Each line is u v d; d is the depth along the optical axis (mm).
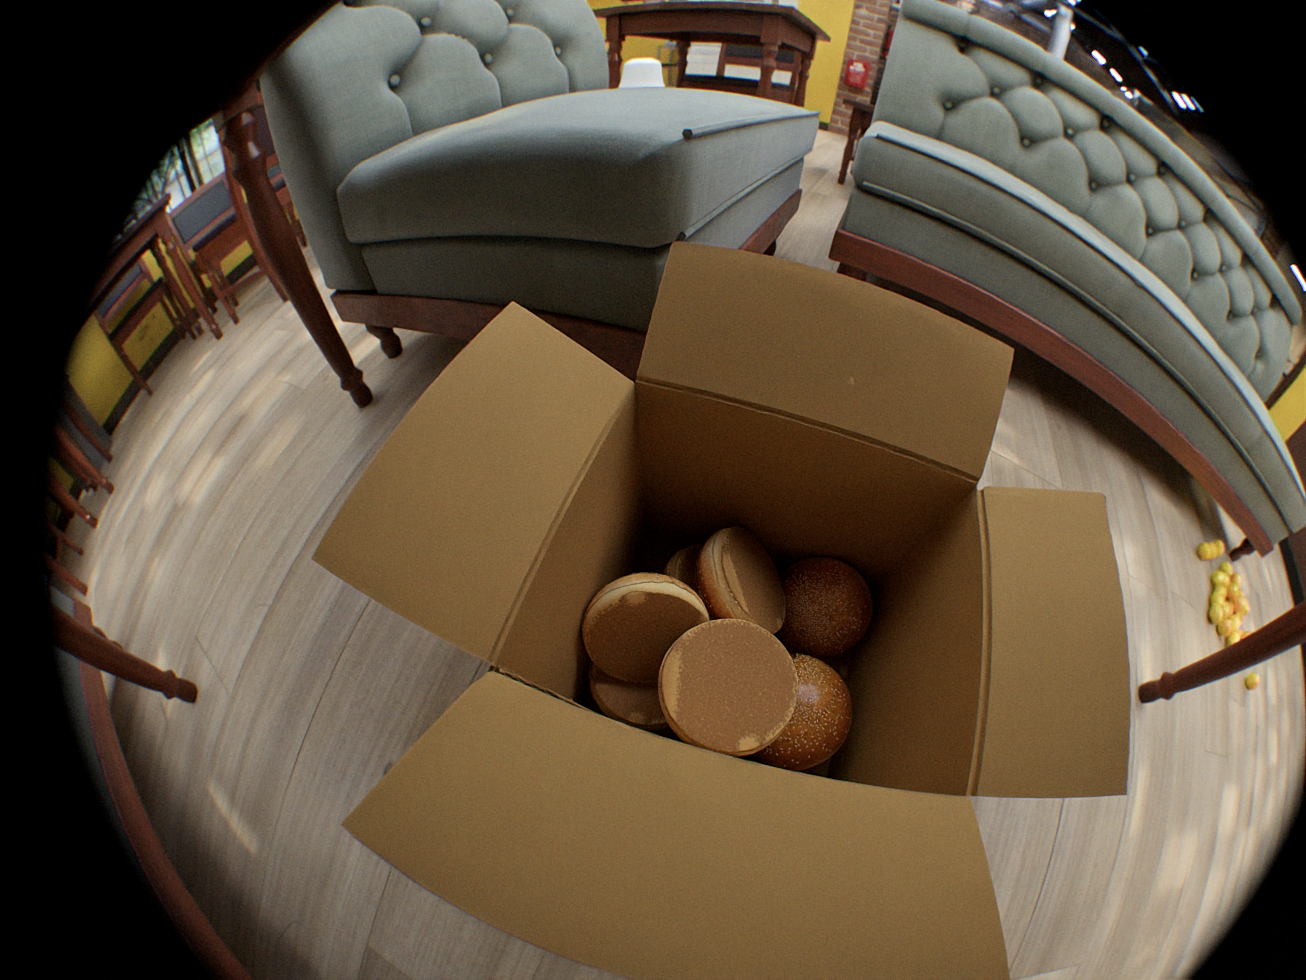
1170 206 370
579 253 348
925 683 273
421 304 458
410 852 93
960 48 422
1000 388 251
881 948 97
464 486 208
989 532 252
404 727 378
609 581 392
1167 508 664
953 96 526
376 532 172
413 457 192
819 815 159
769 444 314
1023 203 413
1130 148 343
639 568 488
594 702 413
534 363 251
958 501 292
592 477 272
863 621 397
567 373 264
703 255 261
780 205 668
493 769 140
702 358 283
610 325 416
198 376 700
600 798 145
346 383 539
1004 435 675
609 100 316
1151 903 228
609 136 238
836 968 90
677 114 291
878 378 267
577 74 515
